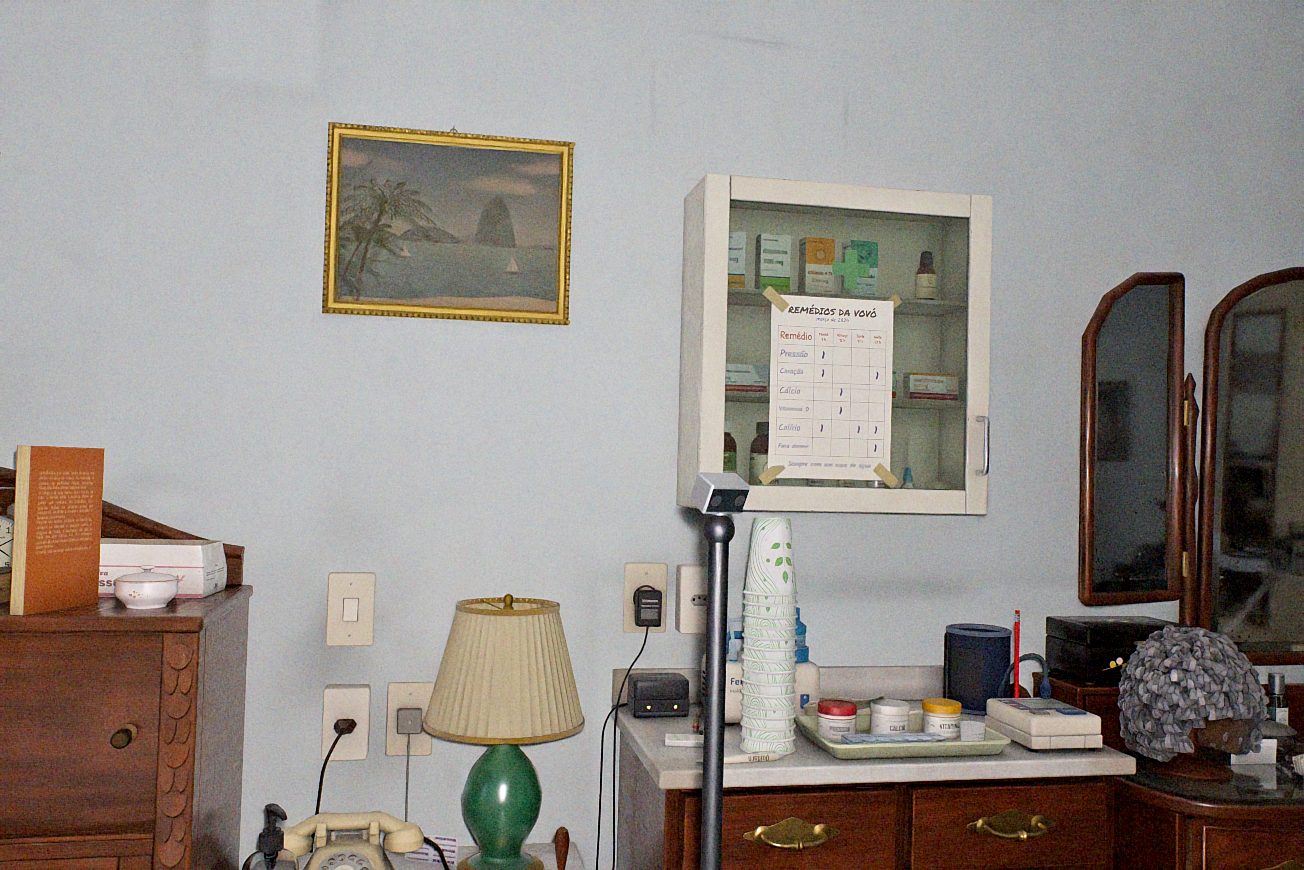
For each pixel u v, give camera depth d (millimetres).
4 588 1427
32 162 1682
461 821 1782
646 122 1876
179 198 1723
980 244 1810
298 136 1761
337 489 1758
